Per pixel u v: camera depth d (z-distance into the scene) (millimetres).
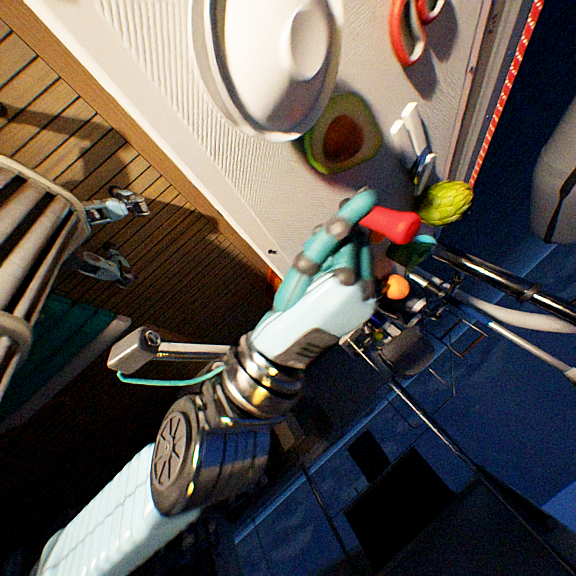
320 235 116
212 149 195
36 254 403
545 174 1078
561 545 1178
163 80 153
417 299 1063
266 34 113
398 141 311
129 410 1646
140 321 1230
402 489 2465
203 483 121
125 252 971
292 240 324
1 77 560
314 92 149
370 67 231
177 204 972
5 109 573
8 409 1012
